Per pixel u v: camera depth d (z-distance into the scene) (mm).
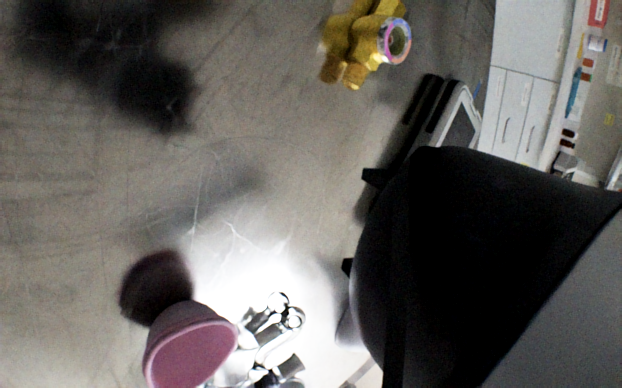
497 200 55
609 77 1196
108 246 150
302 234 257
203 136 166
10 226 110
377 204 83
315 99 208
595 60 1150
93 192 135
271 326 267
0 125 94
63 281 137
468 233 56
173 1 124
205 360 200
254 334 266
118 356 178
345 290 350
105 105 124
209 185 181
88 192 133
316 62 195
